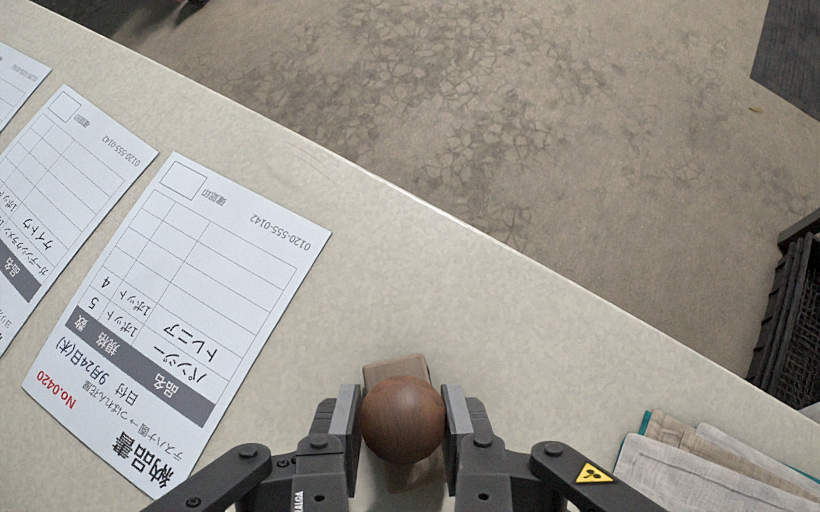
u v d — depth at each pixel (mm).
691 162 1101
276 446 205
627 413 209
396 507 197
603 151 1109
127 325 222
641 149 1112
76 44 288
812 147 1125
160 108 267
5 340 218
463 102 1153
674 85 1180
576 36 1231
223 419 209
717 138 1126
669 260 1017
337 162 252
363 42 1221
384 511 196
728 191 1076
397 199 245
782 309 884
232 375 215
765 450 201
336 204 244
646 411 208
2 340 218
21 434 203
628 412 209
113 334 220
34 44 291
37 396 209
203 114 264
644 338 221
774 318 900
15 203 246
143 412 208
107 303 226
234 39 1234
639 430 205
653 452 197
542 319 224
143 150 256
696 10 1283
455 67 1190
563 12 1262
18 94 274
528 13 1258
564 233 1039
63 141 259
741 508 185
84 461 200
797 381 859
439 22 1244
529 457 131
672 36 1241
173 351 218
